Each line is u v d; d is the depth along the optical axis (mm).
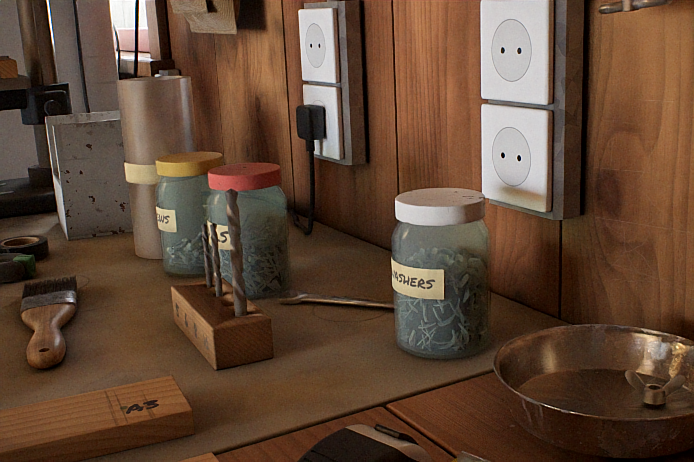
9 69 1230
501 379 544
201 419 602
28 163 1626
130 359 715
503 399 611
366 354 702
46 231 1172
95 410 580
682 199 629
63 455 547
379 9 944
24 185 1361
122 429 559
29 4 1285
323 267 946
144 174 983
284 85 1185
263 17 1209
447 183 885
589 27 681
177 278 932
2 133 1593
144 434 566
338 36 970
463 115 843
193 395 641
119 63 1734
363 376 660
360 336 741
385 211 1003
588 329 626
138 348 738
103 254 1042
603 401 574
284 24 1156
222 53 1365
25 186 1352
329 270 934
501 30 712
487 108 745
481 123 820
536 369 616
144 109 964
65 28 1611
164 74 1546
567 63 676
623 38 653
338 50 972
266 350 698
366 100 1000
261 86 1254
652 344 610
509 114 721
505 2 703
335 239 1060
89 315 827
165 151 978
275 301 842
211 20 1212
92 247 1077
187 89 990
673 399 572
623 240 686
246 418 601
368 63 983
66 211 1107
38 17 1287
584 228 722
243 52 1291
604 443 501
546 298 779
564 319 762
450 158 873
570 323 756
